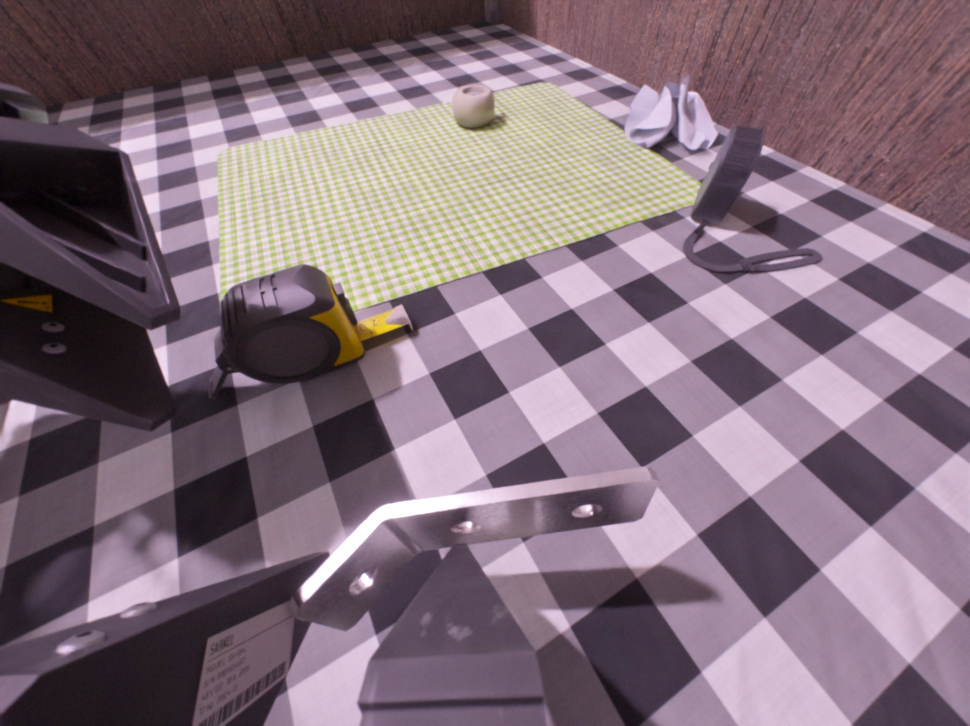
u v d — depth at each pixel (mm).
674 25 422
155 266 121
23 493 200
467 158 394
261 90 526
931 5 265
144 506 195
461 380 234
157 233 335
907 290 268
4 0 438
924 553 172
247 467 205
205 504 194
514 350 247
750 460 199
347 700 148
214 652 81
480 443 209
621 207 334
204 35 535
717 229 314
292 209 348
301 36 586
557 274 288
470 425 216
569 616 162
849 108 325
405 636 56
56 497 199
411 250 308
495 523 133
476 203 345
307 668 154
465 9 664
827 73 327
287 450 210
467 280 287
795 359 236
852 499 186
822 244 299
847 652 152
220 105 499
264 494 196
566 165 380
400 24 635
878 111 310
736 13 367
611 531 181
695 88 430
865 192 339
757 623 159
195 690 76
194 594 89
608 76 518
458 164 387
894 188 321
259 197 362
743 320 256
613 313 263
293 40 585
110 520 191
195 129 458
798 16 328
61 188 128
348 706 147
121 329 156
